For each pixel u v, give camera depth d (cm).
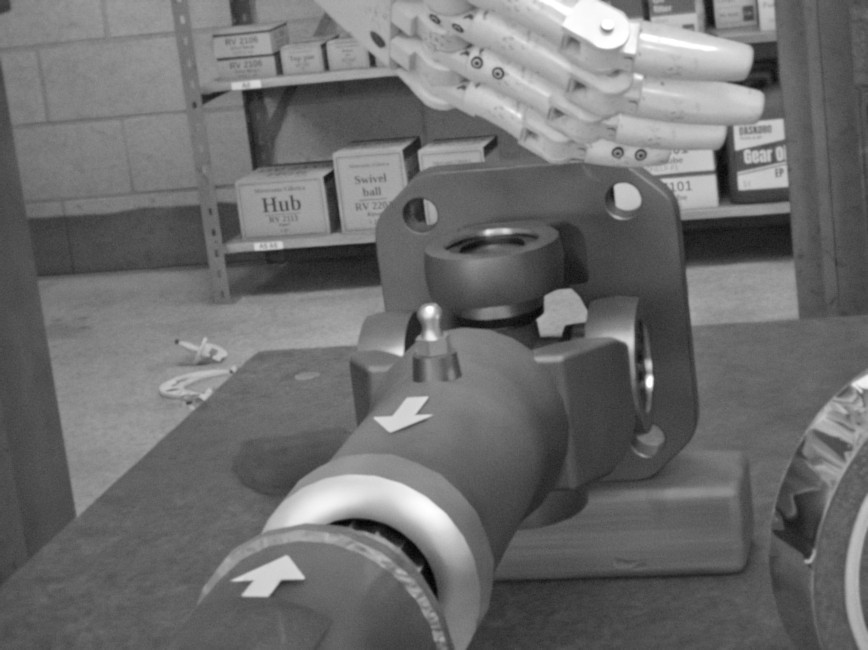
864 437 49.7
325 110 532.1
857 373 85.6
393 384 55.4
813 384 84.9
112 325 495.2
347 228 494.7
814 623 50.3
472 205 65.2
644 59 53.4
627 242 64.4
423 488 45.5
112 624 68.3
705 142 57.3
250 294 509.9
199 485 81.6
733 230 514.9
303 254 543.3
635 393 59.0
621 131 57.1
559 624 63.8
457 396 51.8
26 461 287.3
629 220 64.2
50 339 488.8
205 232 498.9
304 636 37.4
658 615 63.6
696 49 53.3
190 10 533.0
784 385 85.2
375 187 490.5
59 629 68.4
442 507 45.3
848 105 199.1
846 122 199.6
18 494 284.3
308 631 37.6
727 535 65.5
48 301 529.8
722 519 65.4
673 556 66.1
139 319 497.9
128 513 79.3
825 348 89.8
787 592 51.5
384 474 45.5
